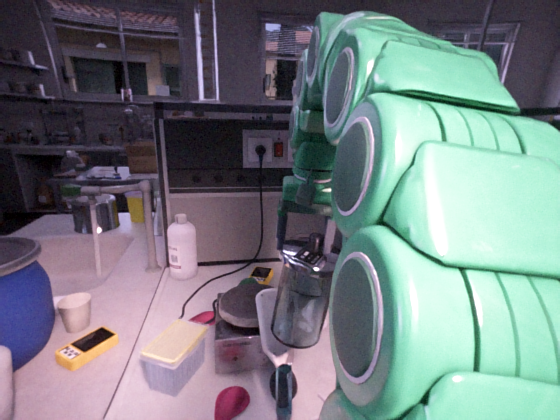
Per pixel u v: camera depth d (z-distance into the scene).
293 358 0.808
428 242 0.140
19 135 4.506
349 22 0.286
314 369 0.813
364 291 0.151
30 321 0.801
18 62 4.271
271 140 1.197
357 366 0.150
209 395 0.737
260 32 4.852
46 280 0.852
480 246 0.142
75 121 4.750
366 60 0.213
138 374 0.790
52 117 4.697
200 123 1.156
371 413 0.141
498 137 0.173
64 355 0.814
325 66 0.318
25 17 4.391
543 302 0.141
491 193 0.154
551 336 0.137
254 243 1.317
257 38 4.826
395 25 0.279
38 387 0.774
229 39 4.771
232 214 1.269
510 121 0.186
